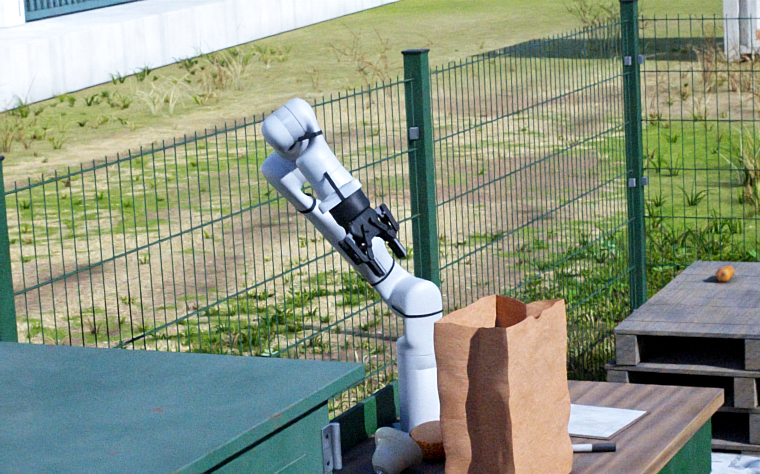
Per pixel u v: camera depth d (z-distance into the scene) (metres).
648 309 6.824
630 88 7.727
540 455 3.675
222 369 2.474
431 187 5.806
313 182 3.599
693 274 7.381
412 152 5.777
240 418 2.235
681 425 4.083
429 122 5.776
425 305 4.054
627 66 7.713
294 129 3.573
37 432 2.221
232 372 2.455
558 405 3.728
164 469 2.049
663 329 6.509
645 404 4.265
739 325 6.500
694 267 7.513
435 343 3.606
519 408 3.590
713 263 7.562
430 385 4.093
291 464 2.368
